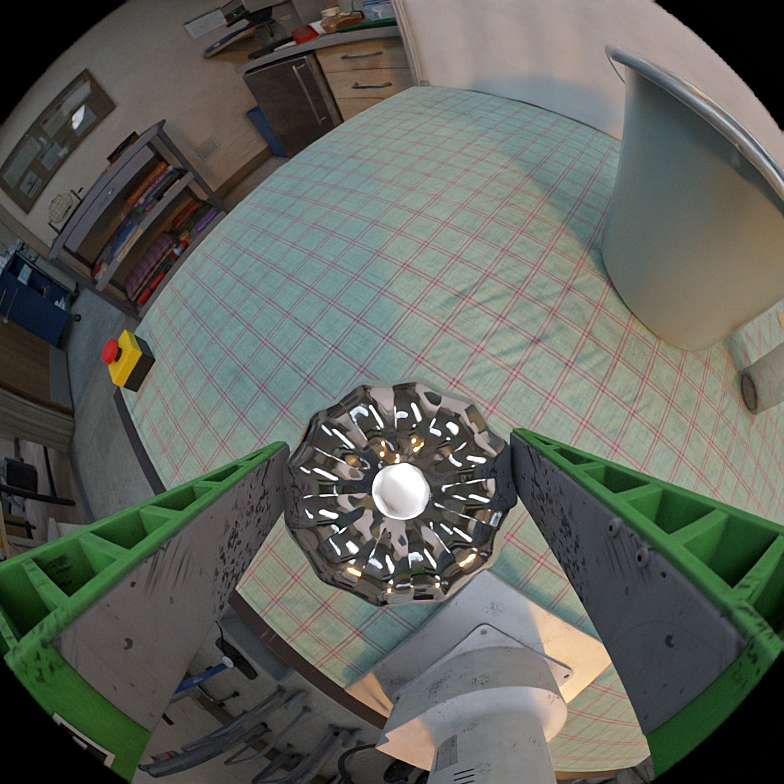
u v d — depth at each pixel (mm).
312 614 255
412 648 213
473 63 395
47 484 1566
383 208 382
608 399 255
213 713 689
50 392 1388
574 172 343
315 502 75
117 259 1030
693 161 78
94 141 652
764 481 154
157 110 866
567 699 153
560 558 54
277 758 523
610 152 347
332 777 520
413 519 79
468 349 300
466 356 299
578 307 287
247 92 1241
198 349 383
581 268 298
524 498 80
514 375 283
